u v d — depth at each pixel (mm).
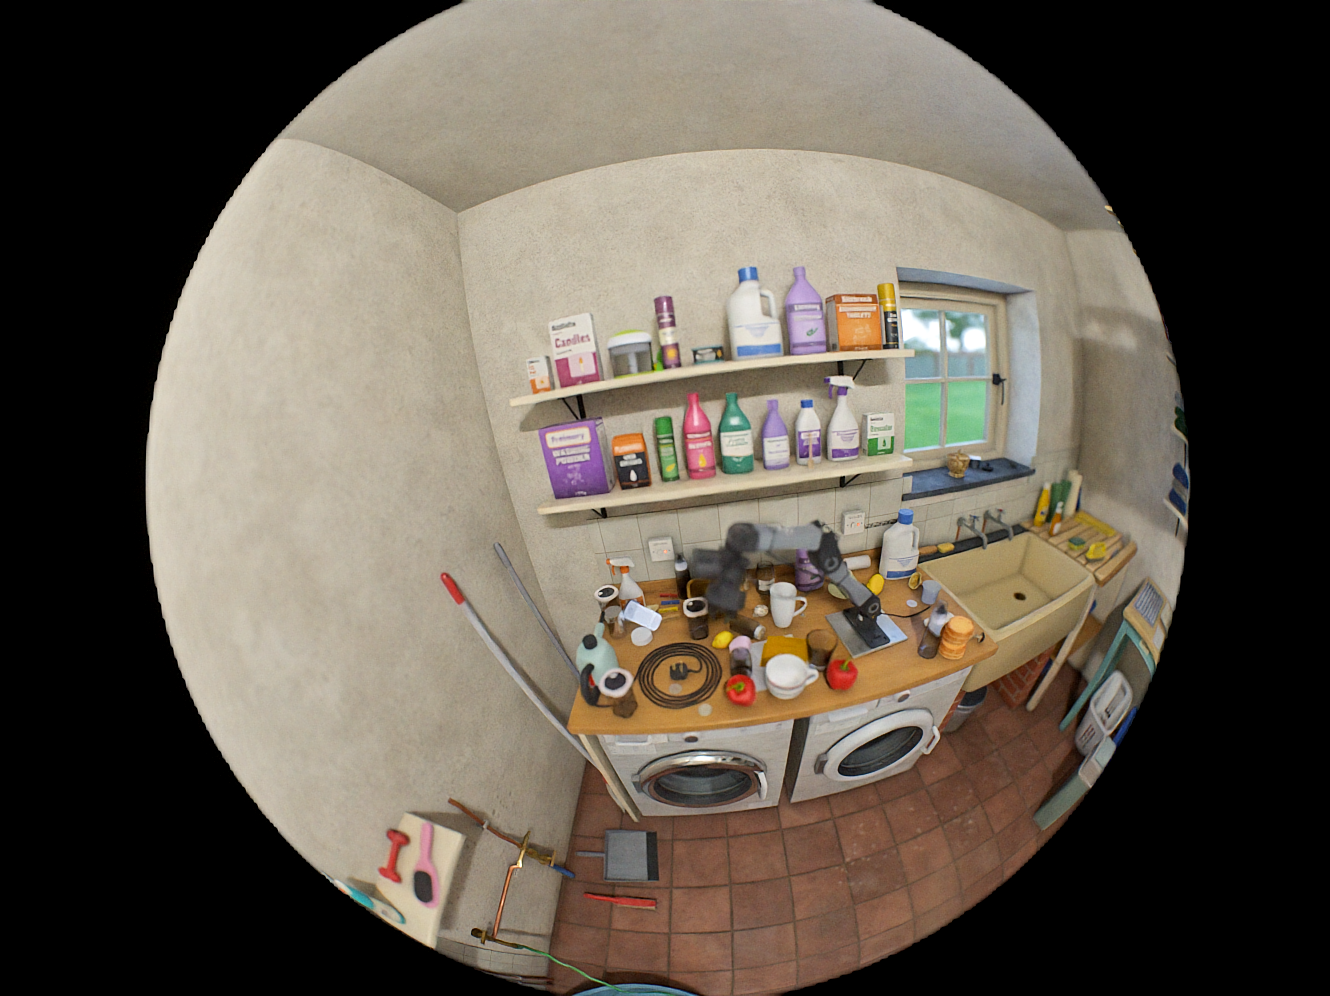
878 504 1201
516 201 894
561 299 1012
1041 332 921
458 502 923
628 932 548
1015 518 1206
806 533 770
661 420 985
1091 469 989
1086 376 925
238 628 223
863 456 1018
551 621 1415
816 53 326
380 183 505
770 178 856
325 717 342
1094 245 473
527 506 1253
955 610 883
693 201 898
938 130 489
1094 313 718
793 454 1159
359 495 567
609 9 205
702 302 1008
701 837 980
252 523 300
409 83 231
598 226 931
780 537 757
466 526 947
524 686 924
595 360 941
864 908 458
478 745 746
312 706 324
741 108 602
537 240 945
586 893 701
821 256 938
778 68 414
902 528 1066
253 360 291
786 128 686
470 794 628
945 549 1197
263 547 318
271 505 347
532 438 1166
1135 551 590
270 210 199
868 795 978
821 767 883
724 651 979
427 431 813
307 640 368
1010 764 741
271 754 171
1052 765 538
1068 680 900
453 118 431
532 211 909
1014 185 579
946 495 1190
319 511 457
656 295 1005
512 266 973
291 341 377
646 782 885
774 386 1087
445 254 865
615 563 1165
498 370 1090
